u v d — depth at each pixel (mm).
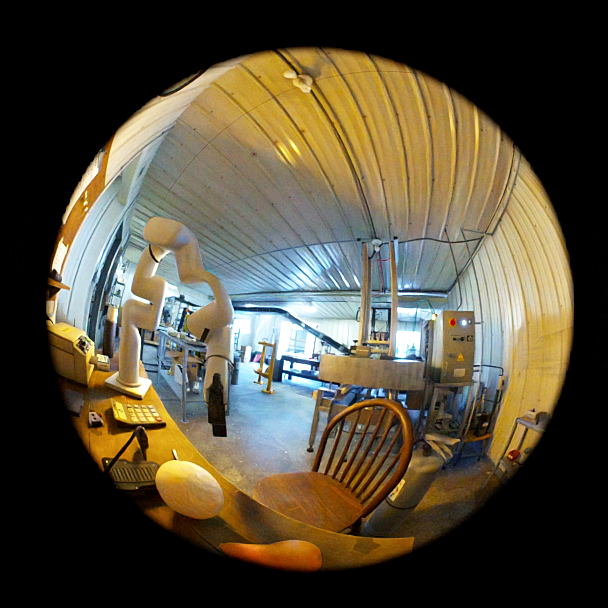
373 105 375
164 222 292
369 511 222
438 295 2859
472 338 878
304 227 1893
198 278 366
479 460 415
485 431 550
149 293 381
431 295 2948
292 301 5122
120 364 277
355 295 3765
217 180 1137
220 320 371
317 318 7322
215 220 1782
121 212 697
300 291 4292
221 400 242
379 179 1018
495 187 448
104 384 186
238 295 5328
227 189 1281
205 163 890
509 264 679
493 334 1020
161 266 3403
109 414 113
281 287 4199
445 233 1355
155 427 213
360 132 635
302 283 3750
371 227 1683
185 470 93
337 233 1916
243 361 6306
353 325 6563
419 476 297
